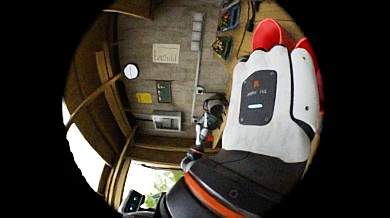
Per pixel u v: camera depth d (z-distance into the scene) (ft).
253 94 0.190
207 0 2.048
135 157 4.571
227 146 0.189
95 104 2.898
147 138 5.732
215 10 2.349
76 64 1.448
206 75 3.760
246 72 0.247
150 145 5.149
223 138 0.214
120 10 0.932
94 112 2.612
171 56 3.288
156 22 2.532
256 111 0.168
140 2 1.366
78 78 1.729
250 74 0.225
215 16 2.481
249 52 1.178
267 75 0.177
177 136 6.048
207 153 5.391
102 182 2.579
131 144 4.705
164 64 3.450
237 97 0.235
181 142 5.849
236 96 0.240
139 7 1.440
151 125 5.369
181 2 2.168
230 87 3.604
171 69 3.579
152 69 3.533
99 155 2.707
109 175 3.253
